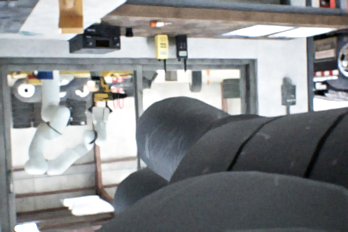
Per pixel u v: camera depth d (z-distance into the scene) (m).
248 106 2.624
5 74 2.062
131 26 1.962
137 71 2.321
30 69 2.106
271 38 2.531
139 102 2.330
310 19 2.092
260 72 2.591
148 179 0.112
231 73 21.583
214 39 2.462
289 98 2.621
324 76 7.911
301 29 2.205
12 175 2.088
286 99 2.612
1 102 2.052
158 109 0.093
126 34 1.999
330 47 7.770
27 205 26.508
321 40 7.956
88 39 1.872
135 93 2.354
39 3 0.927
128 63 2.293
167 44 2.252
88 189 27.770
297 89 2.702
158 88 29.663
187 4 1.869
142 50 2.295
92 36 1.881
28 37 1.374
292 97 2.610
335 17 2.152
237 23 1.988
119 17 1.747
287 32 2.289
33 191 26.623
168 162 0.089
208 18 1.874
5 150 2.072
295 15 2.056
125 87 11.161
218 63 2.506
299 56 2.701
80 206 27.283
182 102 0.093
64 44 2.134
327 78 7.852
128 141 28.930
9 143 2.078
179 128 0.088
